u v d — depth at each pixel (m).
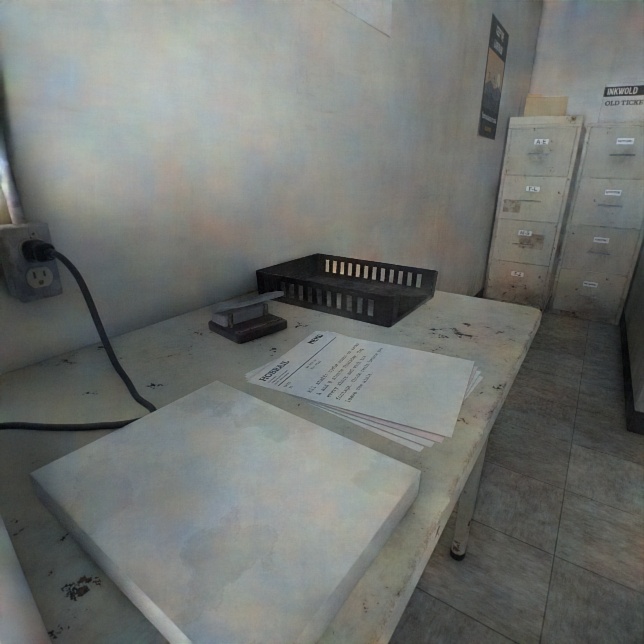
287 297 0.893
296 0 0.918
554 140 2.722
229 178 0.869
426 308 0.888
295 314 0.841
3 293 0.569
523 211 2.957
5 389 0.545
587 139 2.619
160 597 0.253
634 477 1.410
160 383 0.567
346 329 0.767
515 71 2.749
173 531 0.301
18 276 0.540
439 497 0.375
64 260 0.498
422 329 0.771
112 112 0.640
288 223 1.067
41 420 0.480
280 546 0.290
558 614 0.966
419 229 1.859
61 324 0.645
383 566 0.309
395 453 0.434
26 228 0.536
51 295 0.581
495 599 1.002
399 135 1.493
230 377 0.587
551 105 3.004
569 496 1.327
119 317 0.726
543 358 2.316
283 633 0.235
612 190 2.623
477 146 2.355
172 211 0.771
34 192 0.574
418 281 1.994
